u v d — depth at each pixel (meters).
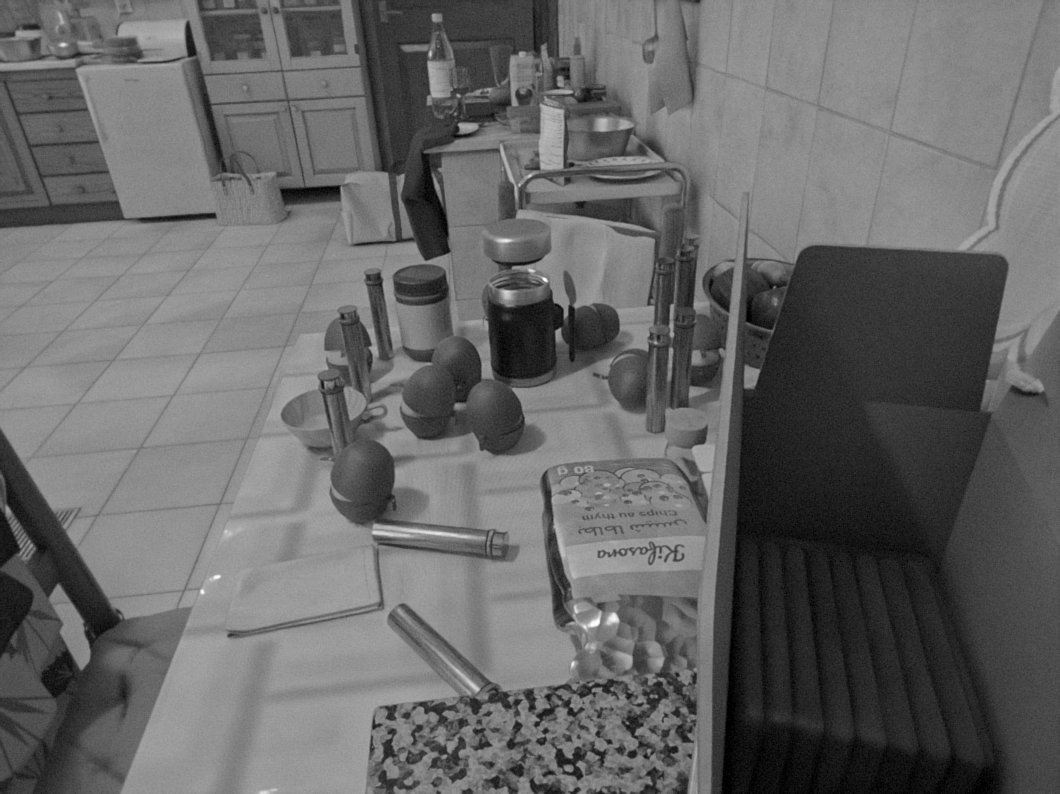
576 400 0.884
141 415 2.353
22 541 1.833
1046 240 0.198
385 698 0.530
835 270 0.176
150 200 4.172
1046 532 0.151
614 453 0.785
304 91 4.130
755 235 1.351
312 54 4.139
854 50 0.967
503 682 0.538
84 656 1.513
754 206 1.341
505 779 0.319
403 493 0.738
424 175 2.220
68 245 3.943
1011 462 0.172
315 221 4.159
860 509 0.213
